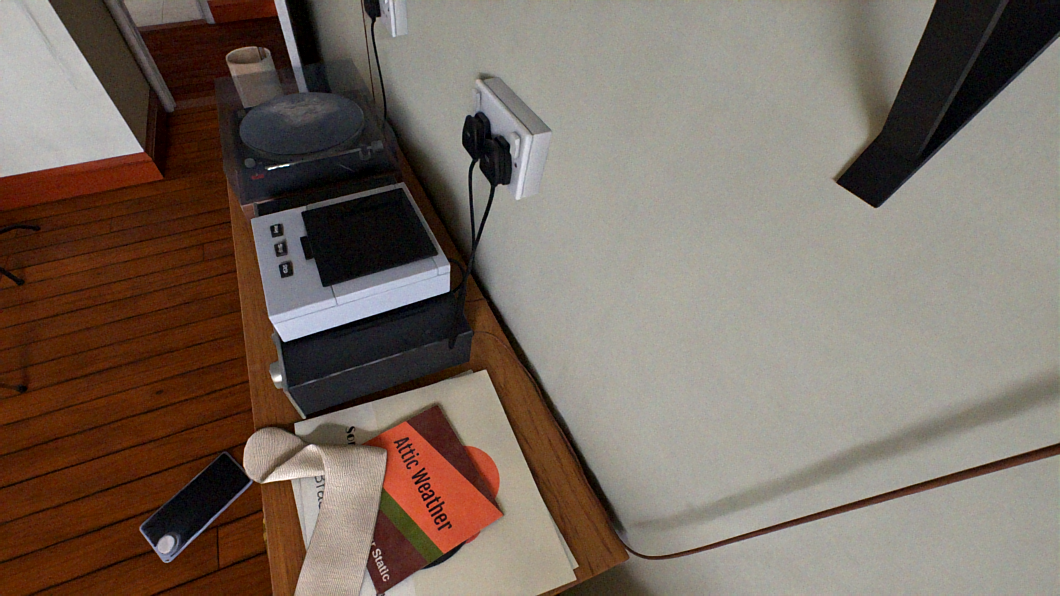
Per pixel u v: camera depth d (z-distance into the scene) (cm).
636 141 35.0
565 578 50.9
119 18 212.9
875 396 23.7
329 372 57.1
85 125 184.9
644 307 40.0
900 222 20.5
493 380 68.1
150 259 178.7
